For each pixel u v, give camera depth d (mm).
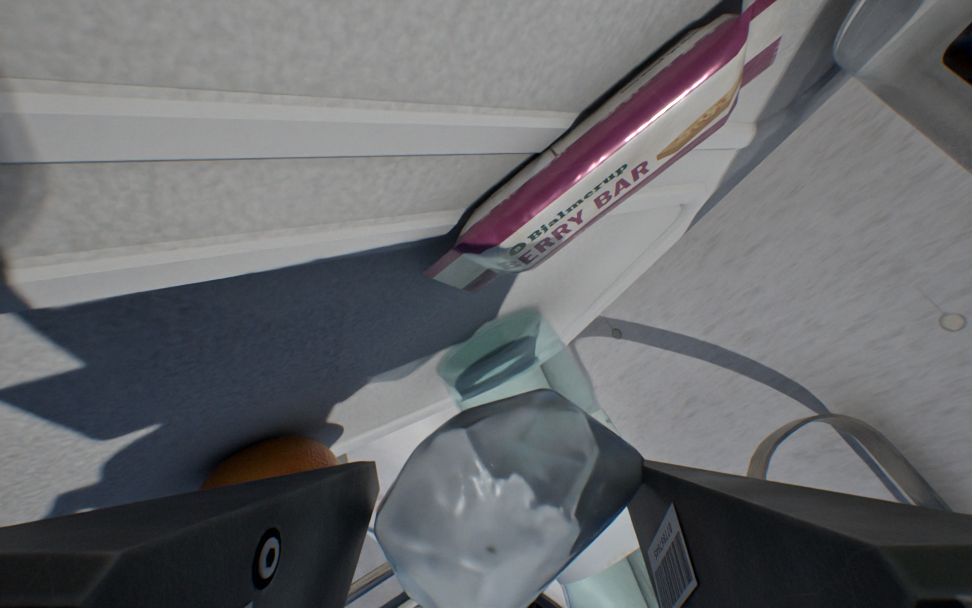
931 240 287
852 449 347
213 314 116
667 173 195
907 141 285
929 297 294
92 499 167
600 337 506
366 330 169
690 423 446
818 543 51
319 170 96
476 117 104
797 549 55
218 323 120
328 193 102
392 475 515
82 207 76
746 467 414
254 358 144
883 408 327
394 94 90
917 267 295
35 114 60
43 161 65
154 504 66
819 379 353
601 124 118
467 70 94
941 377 299
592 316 354
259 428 194
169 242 91
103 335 103
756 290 372
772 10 112
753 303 376
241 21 66
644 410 484
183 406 146
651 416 479
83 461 142
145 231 86
